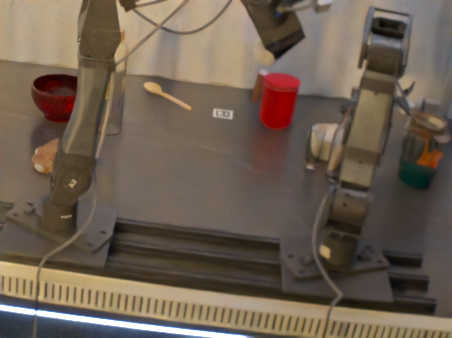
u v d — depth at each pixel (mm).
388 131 1427
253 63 2192
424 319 1329
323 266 1412
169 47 2234
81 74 1381
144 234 1566
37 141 1901
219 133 1965
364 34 1423
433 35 2060
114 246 1511
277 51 1468
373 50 1402
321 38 2135
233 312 1375
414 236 1564
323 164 1835
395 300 1348
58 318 2720
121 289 1413
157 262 1483
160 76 2352
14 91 2149
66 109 1947
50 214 1487
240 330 2624
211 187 1733
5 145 1878
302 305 1374
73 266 1458
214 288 1414
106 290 1411
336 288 1341
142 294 1401
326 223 1414
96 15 1334
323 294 1356
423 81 2109
